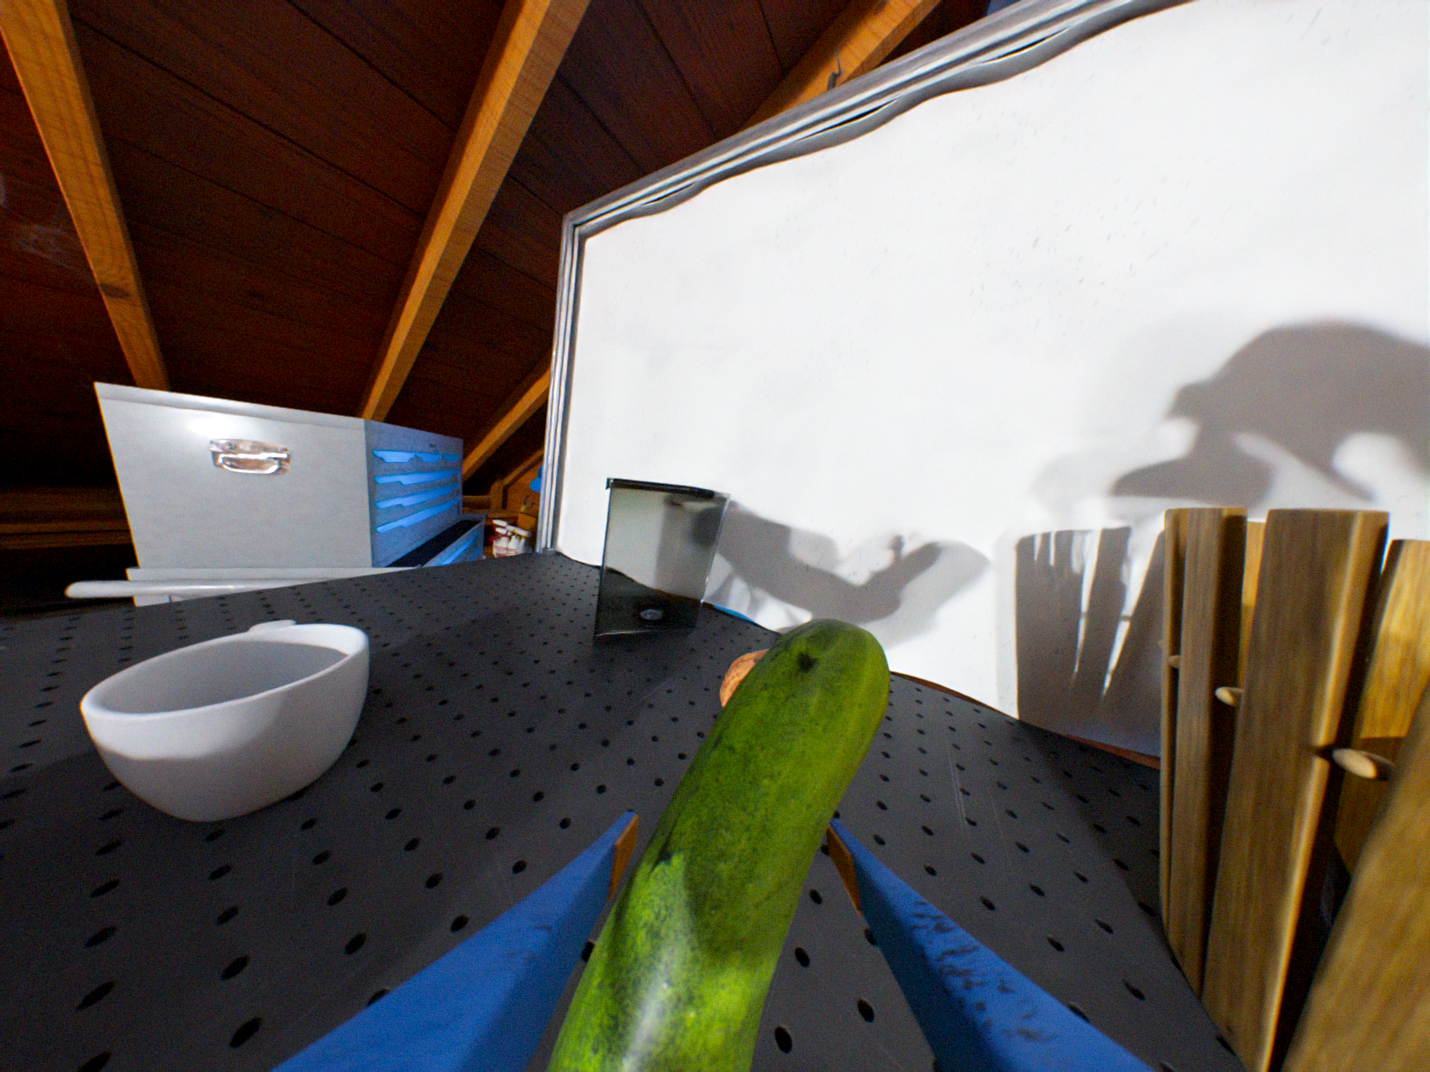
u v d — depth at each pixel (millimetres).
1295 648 108
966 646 354
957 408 330
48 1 417
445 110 673
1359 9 207
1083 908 172
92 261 657
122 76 546
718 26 663
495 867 160
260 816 169
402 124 676
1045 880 183
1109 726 301
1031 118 287
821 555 420
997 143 302
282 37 550
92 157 539
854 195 364
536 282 1077
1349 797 188
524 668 311
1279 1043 118
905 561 366
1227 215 240
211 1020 110
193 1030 108
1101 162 267
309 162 692
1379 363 218
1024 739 297
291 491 523
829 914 157
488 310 1126
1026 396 307
